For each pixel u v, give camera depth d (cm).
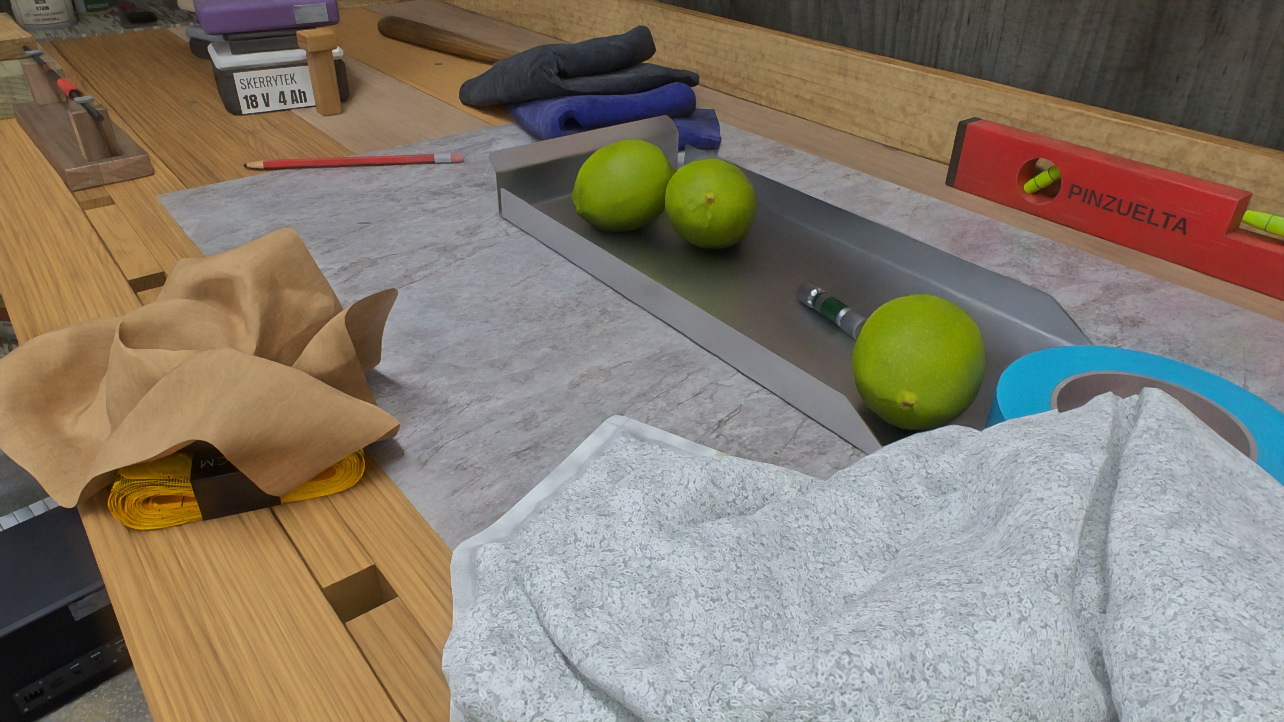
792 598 27.6
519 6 116.7
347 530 35.3
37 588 124.4
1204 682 21.3
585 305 51.5
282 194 65.8
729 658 25.3
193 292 39.8
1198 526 26.5
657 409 42.6
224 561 33.8
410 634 30.9
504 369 45.5
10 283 53.2
